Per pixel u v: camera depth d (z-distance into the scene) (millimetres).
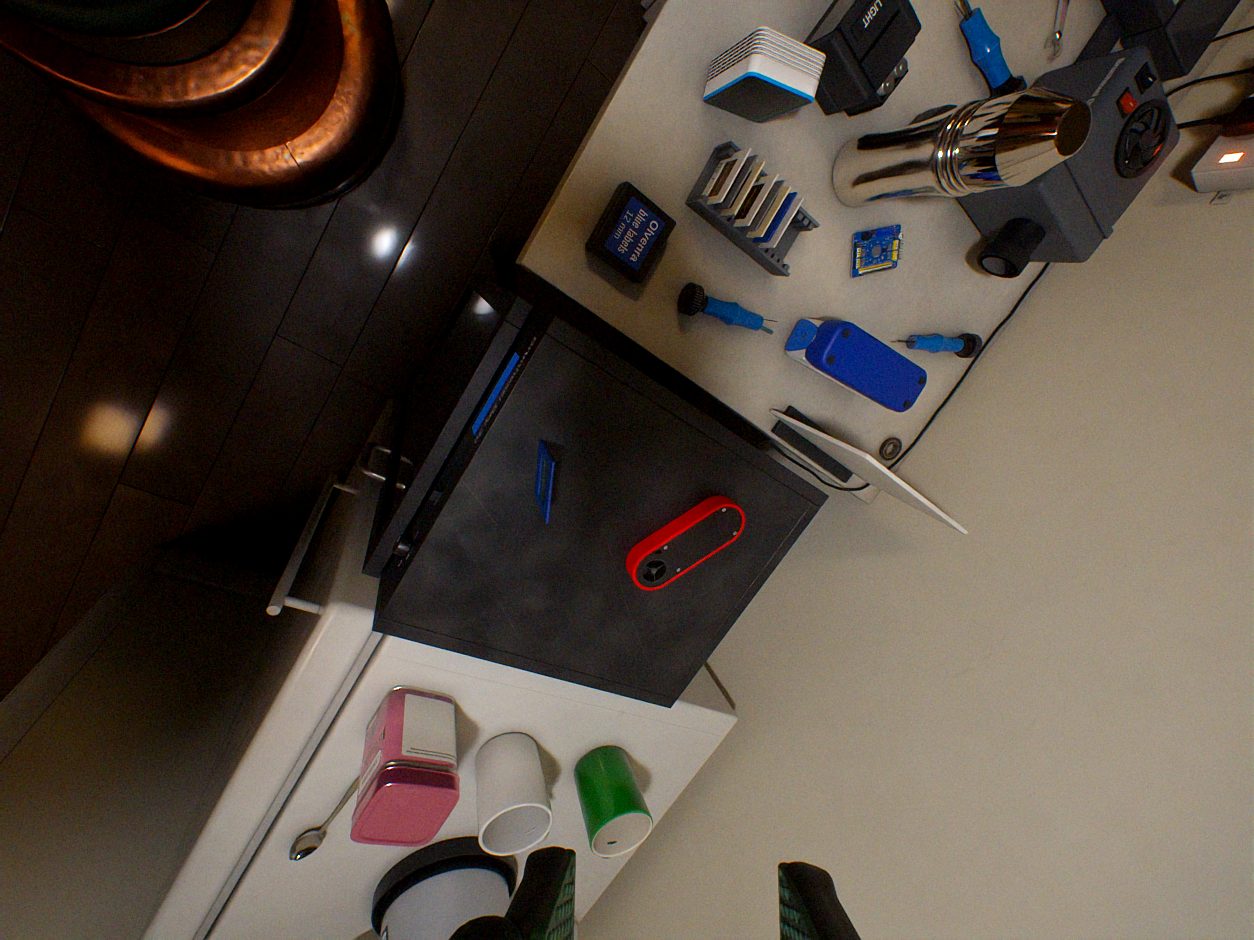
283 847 573
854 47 438
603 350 390
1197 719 428
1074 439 584
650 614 514
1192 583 463
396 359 1186
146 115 593
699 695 740
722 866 709
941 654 601
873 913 550
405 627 431
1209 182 567
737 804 730
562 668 506
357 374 1173
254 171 827
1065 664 510
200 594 1132
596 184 469
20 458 1038
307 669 499
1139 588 490
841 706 670
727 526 475
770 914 633
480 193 1108
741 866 687
